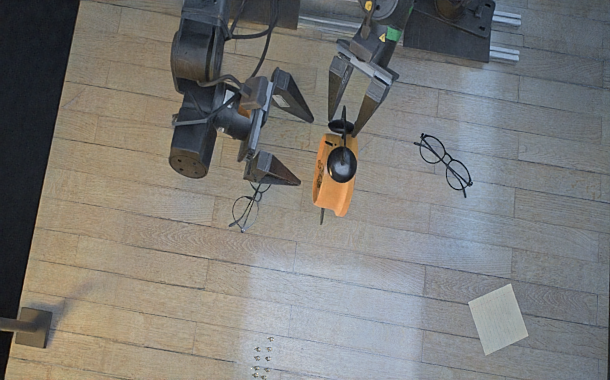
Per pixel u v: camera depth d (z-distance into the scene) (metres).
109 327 1.190
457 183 1.260
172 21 1.313
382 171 1.261
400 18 0.899
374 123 1.280
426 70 1.305
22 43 2.222
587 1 1.344
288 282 1.214
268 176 0.965
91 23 1.308
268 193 1.247
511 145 1.278
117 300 1.200
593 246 1.241
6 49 2.217
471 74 1.305
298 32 1.315
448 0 1.236
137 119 1.270
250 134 0.898
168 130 1.267
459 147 1.274
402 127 1.280
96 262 1.213
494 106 1.293
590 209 1.256
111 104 1.275
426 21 1.297
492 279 1.224
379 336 1.198
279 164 0.922
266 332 1.195
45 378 1.170
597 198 1.260
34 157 2.144
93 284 1.205
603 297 1.222
